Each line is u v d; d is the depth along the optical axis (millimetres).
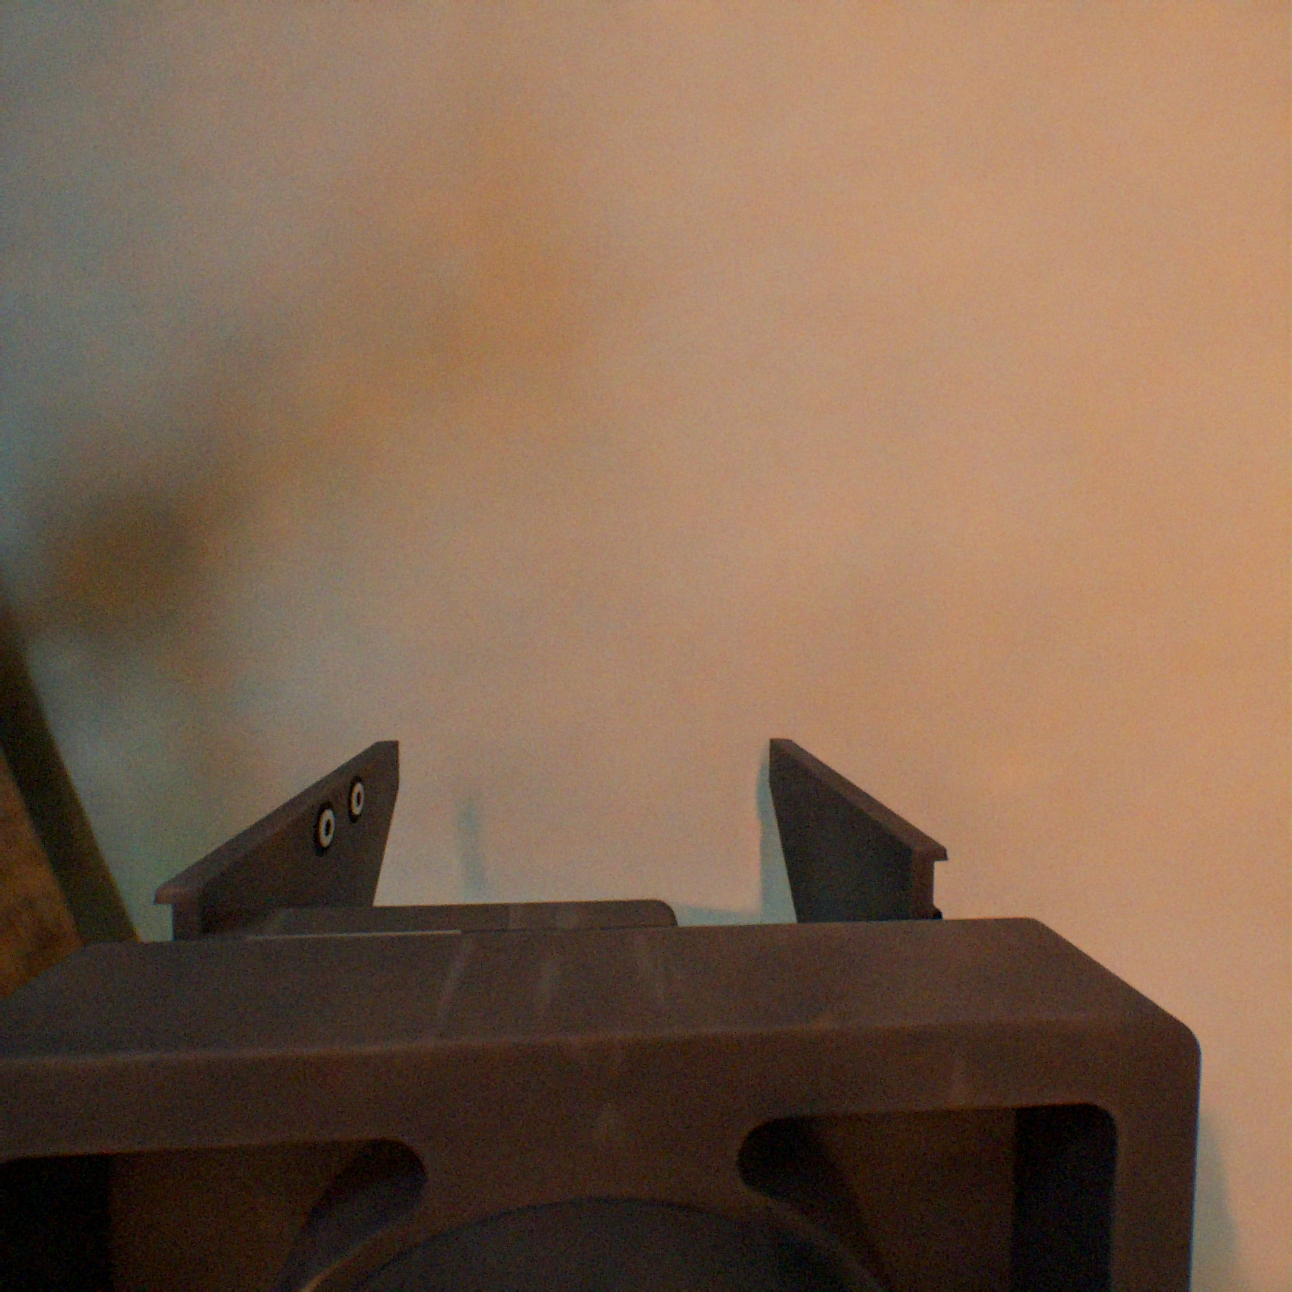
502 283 188
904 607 156
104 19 244
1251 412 119
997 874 161
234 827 352
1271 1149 146
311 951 67
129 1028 55
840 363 150
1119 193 120
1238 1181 151
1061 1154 65
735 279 157
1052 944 70
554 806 230
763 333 157
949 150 131
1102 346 126
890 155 136
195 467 286
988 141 127
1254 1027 142
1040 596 142
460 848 261
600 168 166
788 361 155
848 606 163
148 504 313
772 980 63
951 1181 72
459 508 217
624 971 64
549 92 168
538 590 209
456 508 218
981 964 66
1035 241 128
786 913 194
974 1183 72
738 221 153
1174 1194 59
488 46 173
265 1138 52
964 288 135
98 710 401
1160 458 126
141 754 387
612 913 84
